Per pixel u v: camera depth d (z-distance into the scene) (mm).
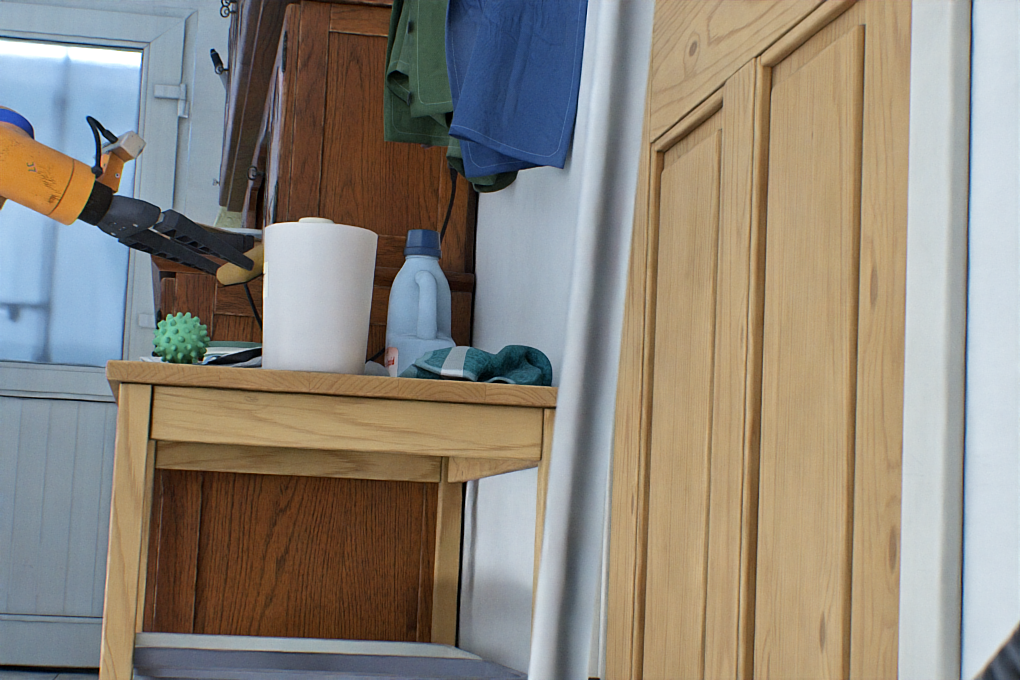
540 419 2101
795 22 1489
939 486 1107
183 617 2897
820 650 1347
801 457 1416
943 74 1141
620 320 721
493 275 2870
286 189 3010
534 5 2357
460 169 2667
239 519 2934
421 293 2767
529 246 2582
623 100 726
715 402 1639
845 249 1350
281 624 2928
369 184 3039
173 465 2813
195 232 2221
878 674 1224
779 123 1523
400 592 2966
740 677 1524
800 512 1410
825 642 1338
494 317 2835
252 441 2042
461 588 2981
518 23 2351
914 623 1130
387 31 3066
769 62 1565
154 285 3207
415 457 2879
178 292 2949
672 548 1762
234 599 2920
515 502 2560
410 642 2821
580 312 717
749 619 1529
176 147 5911
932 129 1152
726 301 1626
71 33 5870
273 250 2089
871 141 1300
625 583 1916
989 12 1119
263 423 2046
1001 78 1096
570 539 704
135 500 2006
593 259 718
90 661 5679
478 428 2088
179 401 2033
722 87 1692
